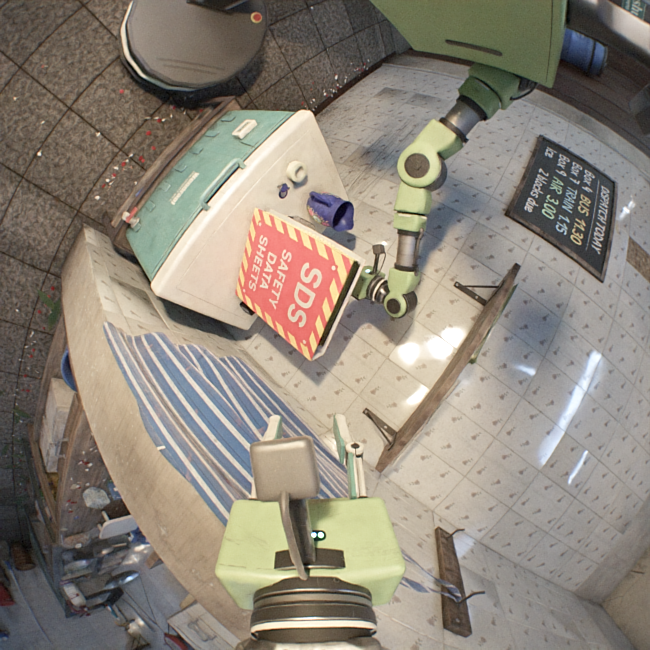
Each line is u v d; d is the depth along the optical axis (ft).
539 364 2.140
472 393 2.325
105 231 2.701
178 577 0.778
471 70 0.953
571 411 1.865
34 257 1.924
